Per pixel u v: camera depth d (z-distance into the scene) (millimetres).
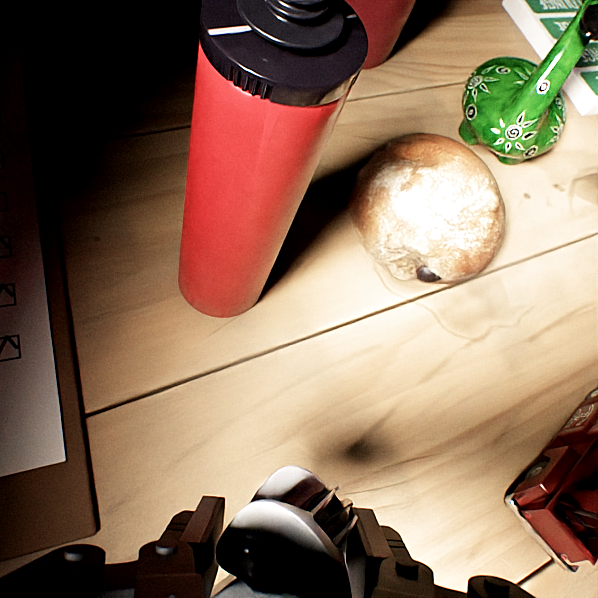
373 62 398
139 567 105
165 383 262
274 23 136
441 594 112
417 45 434
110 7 367
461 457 283
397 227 292
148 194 307
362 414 280
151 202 305
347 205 340
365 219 304
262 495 171
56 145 307
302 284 306
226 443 256
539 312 340
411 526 260
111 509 232
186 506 240
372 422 279
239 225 198
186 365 268
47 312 257
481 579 110
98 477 236
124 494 236
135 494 237
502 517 274
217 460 252
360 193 308
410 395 292
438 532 262
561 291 353
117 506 233
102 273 279
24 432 231
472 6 481
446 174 285
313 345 291
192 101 347
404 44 430
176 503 239
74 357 257
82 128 316
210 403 263
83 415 248
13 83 312
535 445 297
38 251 270
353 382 287
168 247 295
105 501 233
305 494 167
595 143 435
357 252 326
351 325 302
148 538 230
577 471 258
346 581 126
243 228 200
